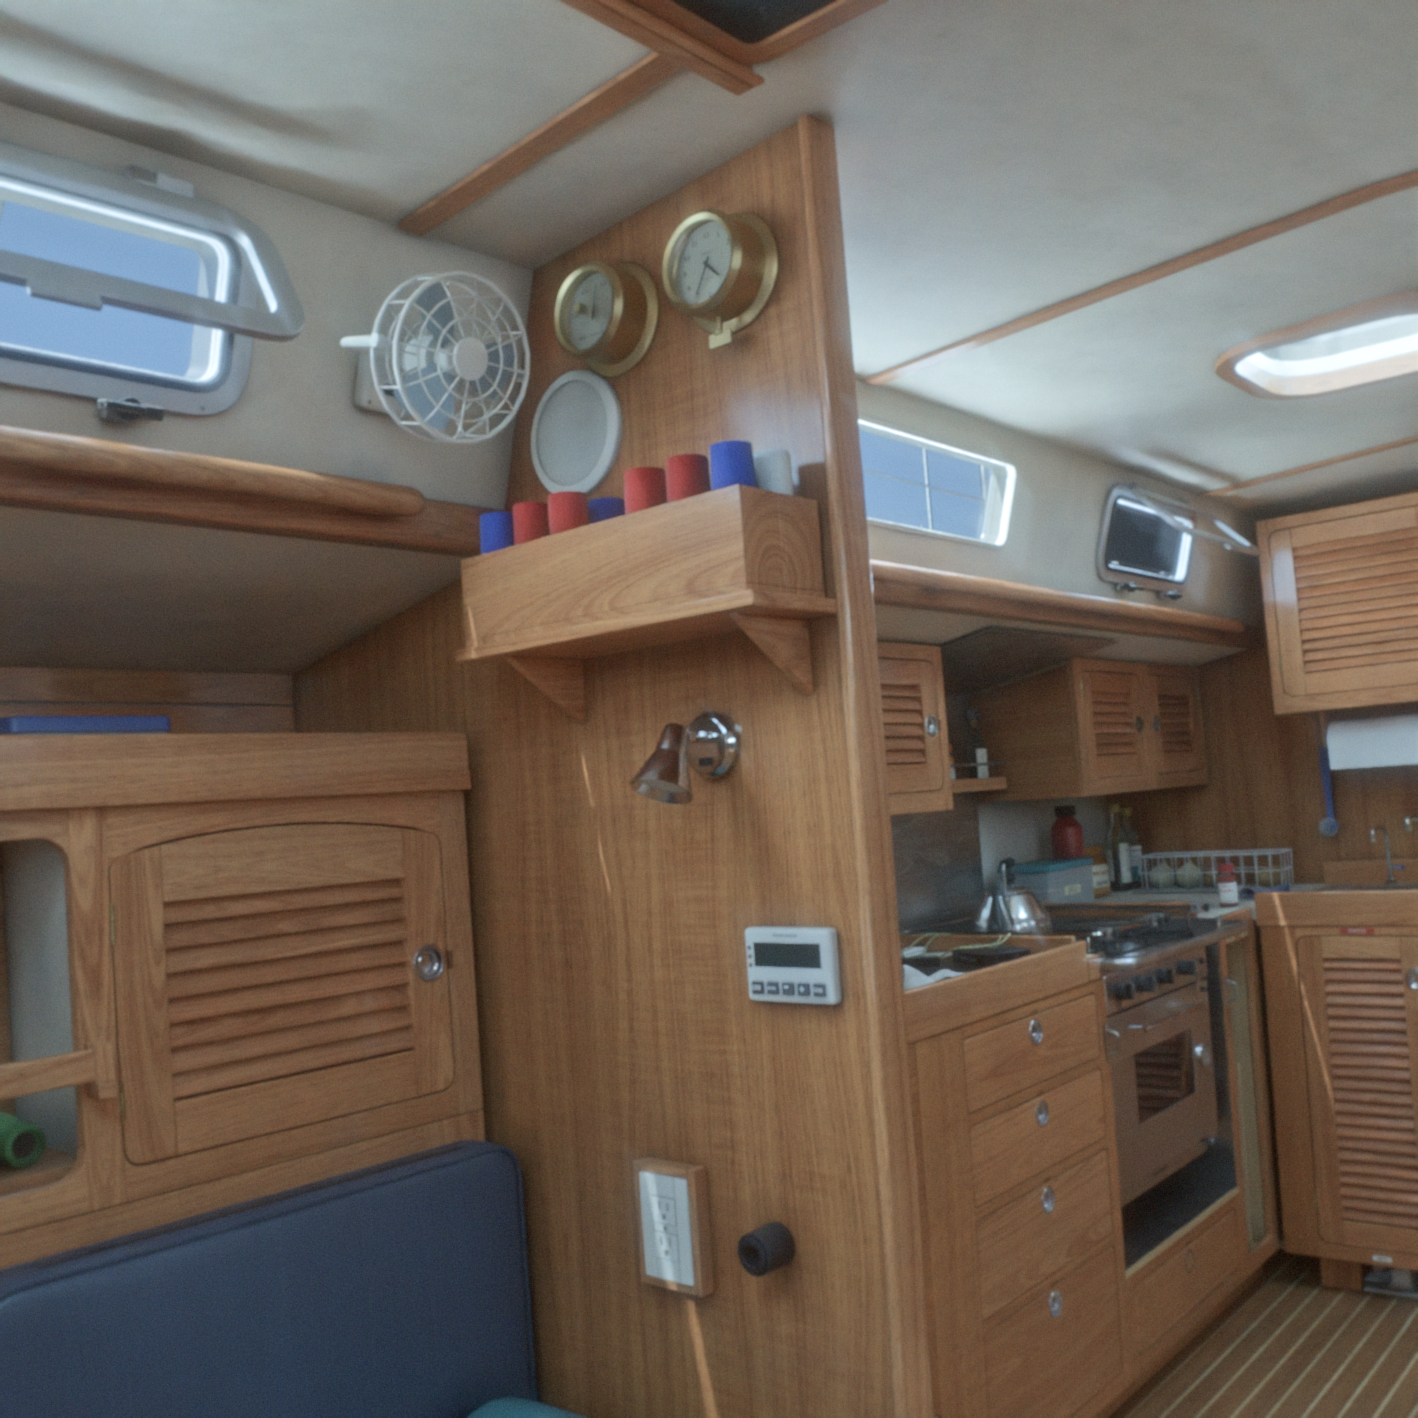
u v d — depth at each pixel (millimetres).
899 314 1887
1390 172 1592
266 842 1455
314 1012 1486
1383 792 3469
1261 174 1569
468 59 1176
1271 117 1435
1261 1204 3075
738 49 1167
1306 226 1731
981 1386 2062
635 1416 1499
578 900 1560
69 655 1668
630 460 1504
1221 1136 2947
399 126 1269
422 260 1496
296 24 1096
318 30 1108
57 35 1065
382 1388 1400
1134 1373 2463
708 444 1426
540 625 1411
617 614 1334
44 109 1162
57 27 1055
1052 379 2243
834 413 1316
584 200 1458
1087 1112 2406
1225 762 3750
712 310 1361
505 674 1647
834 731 1317
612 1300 1523
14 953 1420
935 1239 2001
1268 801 3670
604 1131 1531
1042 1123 2282
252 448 1385
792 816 1351
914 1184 1297
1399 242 1812
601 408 1522
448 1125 1599
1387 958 2912
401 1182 1457
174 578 1494
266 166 1308
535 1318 1612
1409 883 3361
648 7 1094
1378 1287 2991
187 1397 1239
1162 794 3873
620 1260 1514
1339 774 3544
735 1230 1400
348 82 1187
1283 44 1289
